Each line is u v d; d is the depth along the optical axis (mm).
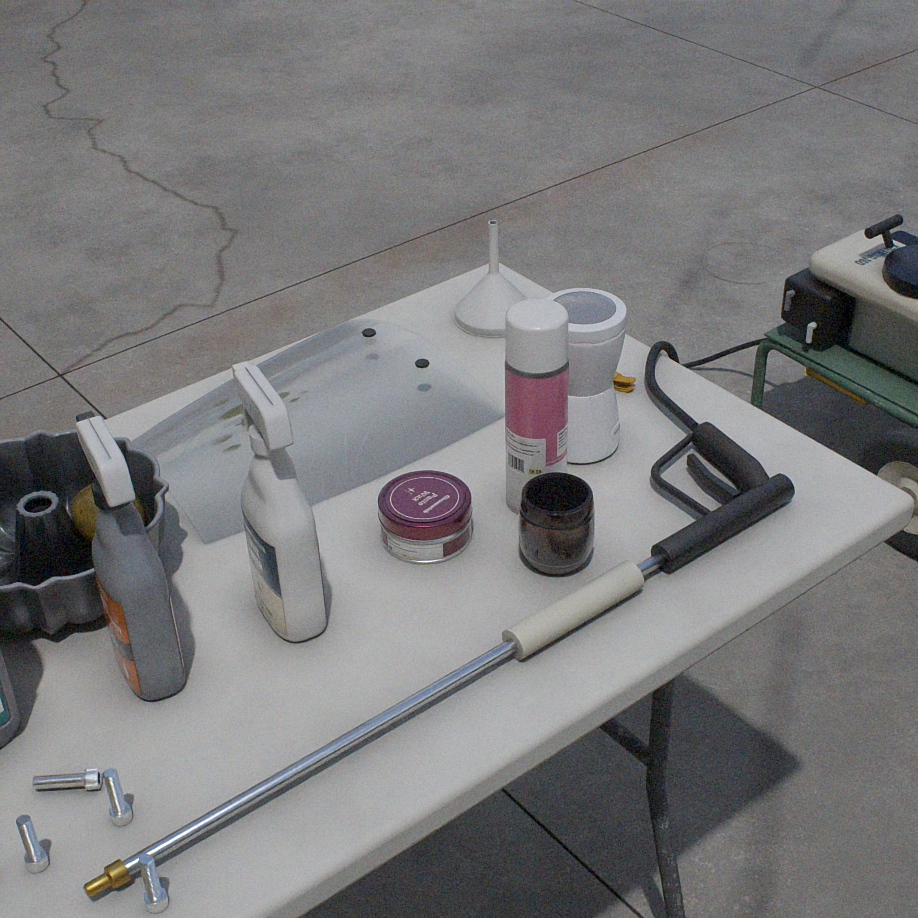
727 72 4599
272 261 3620
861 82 4508
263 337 3316
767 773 2208
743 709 2320
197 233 3760
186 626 1426
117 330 3361
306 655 1388
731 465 1584
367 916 2014
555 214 3793
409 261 3599
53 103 4542
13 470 1545
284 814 1228
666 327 3305
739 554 1494
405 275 3540
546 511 1420
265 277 3552
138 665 1311
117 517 1251
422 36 4944
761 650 2431
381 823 1218
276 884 1168
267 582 1372
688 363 3144
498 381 1777
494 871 2072
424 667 1371
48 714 1331
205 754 1287
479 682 1352
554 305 1448
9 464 1540
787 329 2827
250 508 1347
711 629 1410
